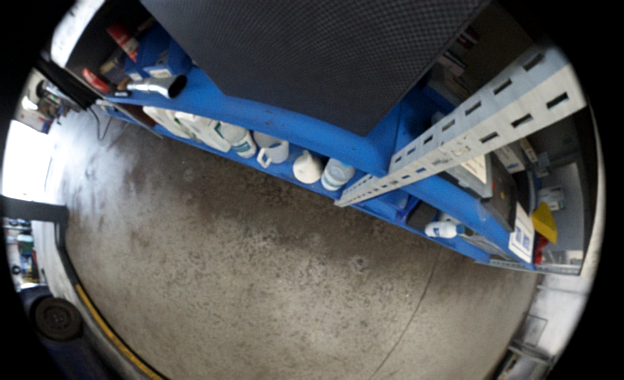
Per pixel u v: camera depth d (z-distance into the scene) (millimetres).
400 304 660
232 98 274
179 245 680
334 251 698
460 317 631
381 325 642
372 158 260
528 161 299
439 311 646
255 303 653
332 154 277
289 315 649
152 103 285
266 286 668
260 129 282
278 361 600
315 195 731
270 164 623
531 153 272
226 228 701
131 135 768
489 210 244
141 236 674
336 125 260
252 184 732
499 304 623
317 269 685
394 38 70
